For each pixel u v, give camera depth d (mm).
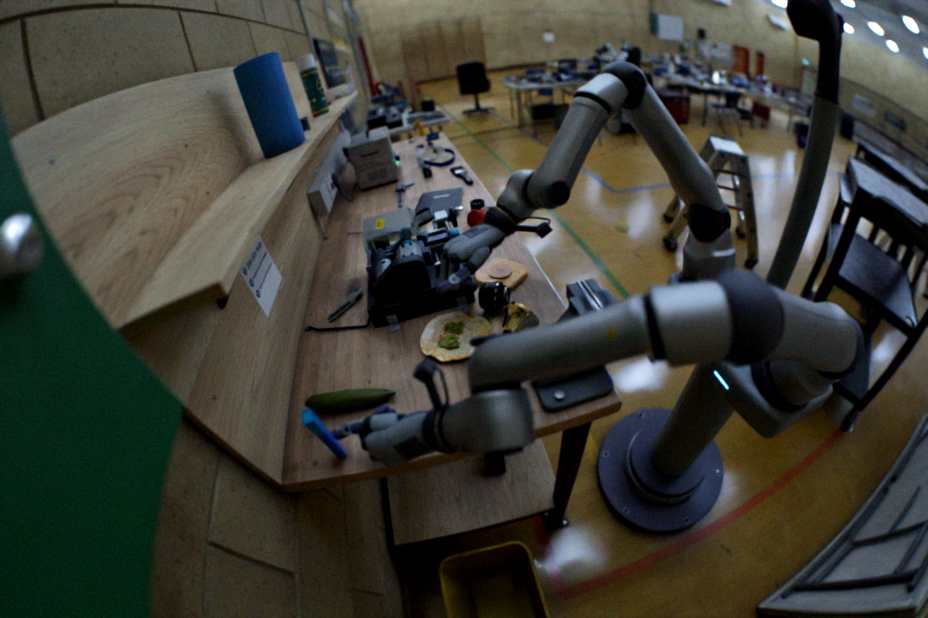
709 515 1017
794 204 434
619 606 879
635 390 1494
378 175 1381
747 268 1924
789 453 1060
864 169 758
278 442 567
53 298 111
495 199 3066
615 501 1125
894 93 5575
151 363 312
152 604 186
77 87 172
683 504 1044
